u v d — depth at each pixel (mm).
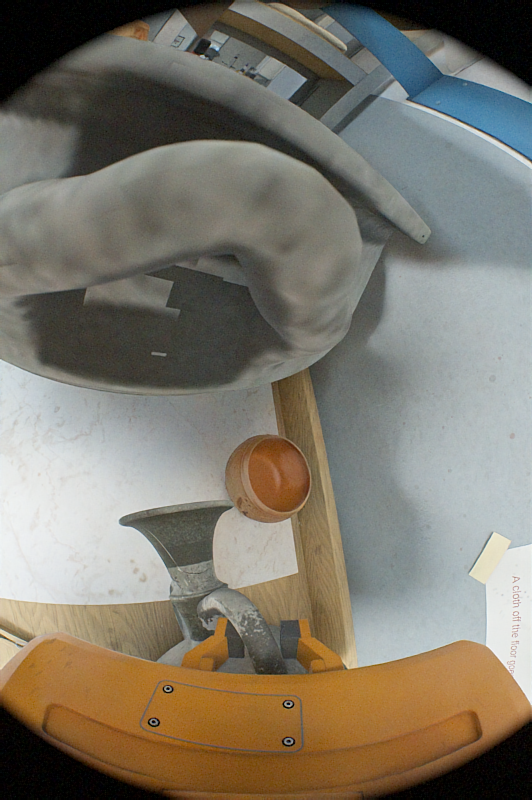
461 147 188
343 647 216
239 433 312
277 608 245
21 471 160
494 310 185
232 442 301
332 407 335
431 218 236
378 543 251
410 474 239
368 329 303
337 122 355
